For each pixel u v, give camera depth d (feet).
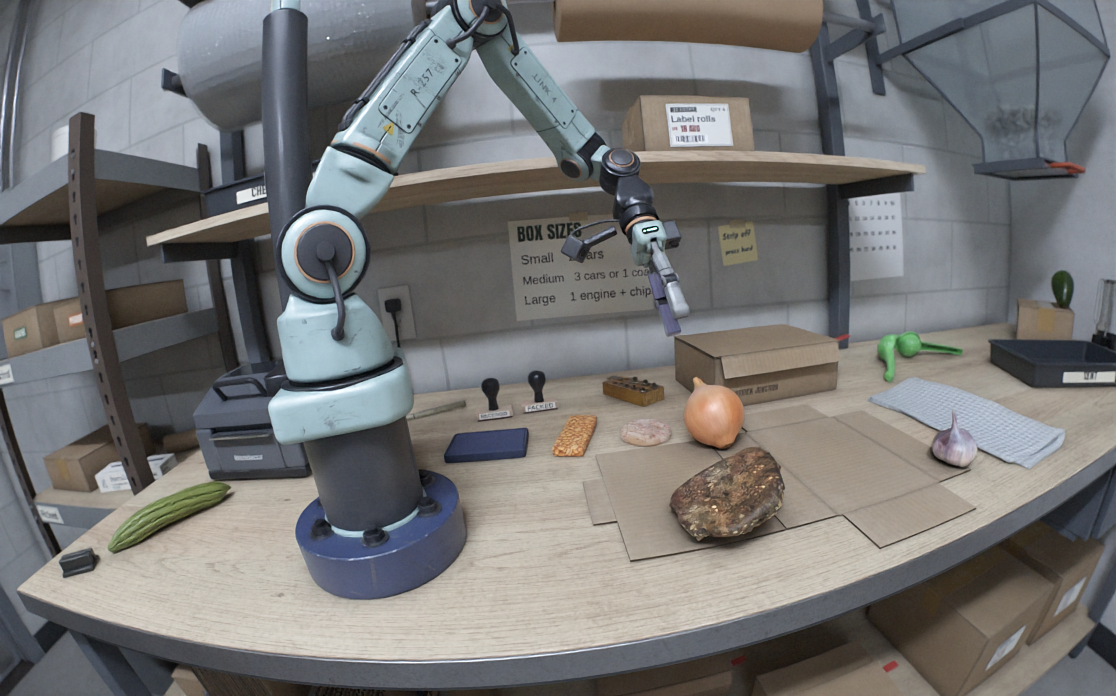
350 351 1.076
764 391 2.271
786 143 2.946
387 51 1.745
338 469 1.111
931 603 2.420
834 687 2.226
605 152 1.676
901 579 0.986
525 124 2.780
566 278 3.042
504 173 1.984
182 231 1.828
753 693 2.530
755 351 2.212
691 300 3.160
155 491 1.684
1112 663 1.656
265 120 1.184
